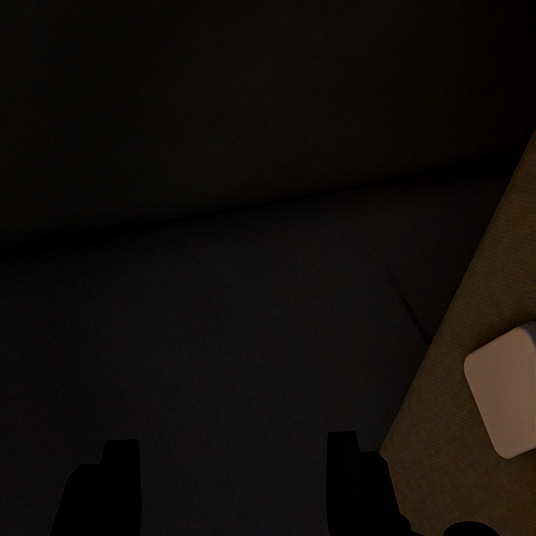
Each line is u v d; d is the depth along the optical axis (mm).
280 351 939
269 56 801
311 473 891
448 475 654
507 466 611
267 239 999
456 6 905
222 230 970
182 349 875
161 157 835
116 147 786
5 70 643
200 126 829
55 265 842
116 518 185
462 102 1086
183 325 888
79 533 178
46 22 628
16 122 692
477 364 585
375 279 1062
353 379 975
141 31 687
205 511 811
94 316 840
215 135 854
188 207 933
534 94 1184
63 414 780
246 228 990
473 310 602
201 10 705
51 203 799
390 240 1107
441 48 955
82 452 774
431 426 655
